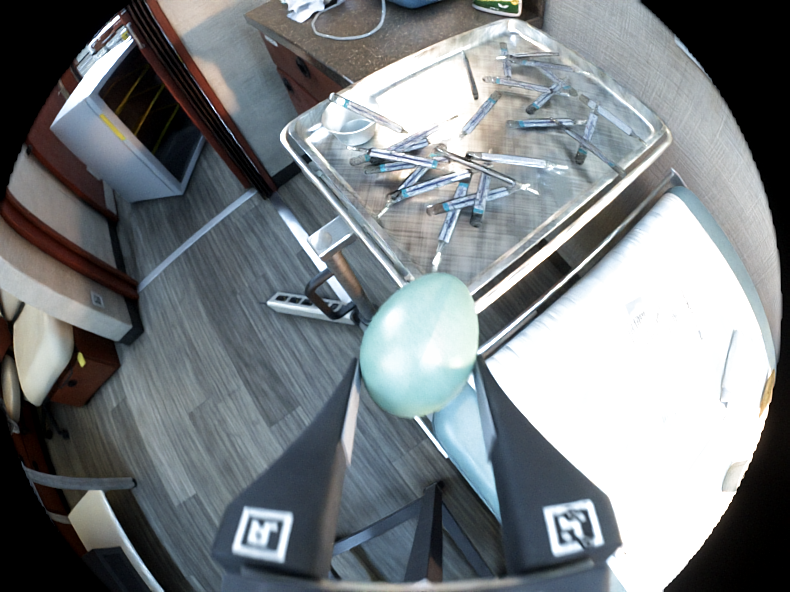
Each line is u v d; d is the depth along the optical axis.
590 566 0.078
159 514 1.213
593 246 1.012
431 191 0.400
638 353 0.425
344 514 1.146
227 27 0.824
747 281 0.415
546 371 0.440
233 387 1.337
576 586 0.072
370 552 1.092
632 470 0.380
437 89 0.449
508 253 0.365
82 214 1.380
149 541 1.174
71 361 1.167
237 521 0.106
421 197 0.399
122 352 1.466
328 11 0.641
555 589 0.073
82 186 1.405
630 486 0.374
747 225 0.413
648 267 0.455
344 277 0.494
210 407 1.326
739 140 0.302
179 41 0.749
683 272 0.443
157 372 1.406
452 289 0.181
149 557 1.147
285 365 1.334
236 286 1.464
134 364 1.436
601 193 0.834
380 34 0.578
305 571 0.092
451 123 0.427
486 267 0.365
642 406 0.403
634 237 0.477
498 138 0.411
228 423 1.297
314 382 1.300
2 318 1.034
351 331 1.337
